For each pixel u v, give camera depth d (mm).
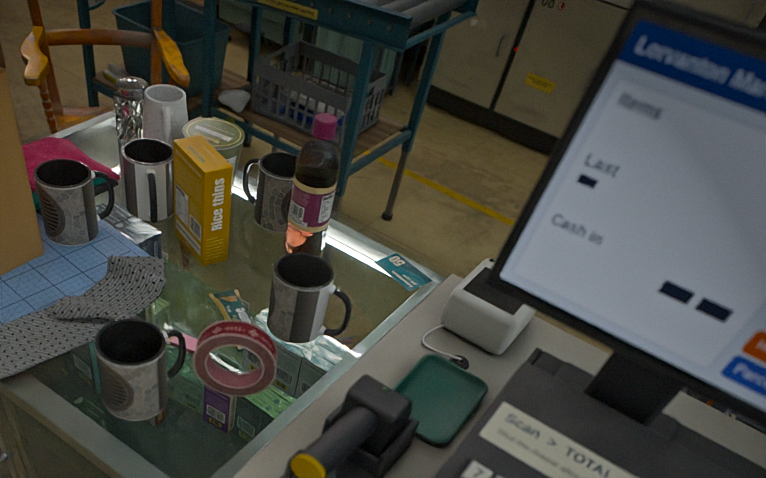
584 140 504
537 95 3093
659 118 472
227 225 927
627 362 598
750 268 480
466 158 3167
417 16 1871
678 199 487
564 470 583
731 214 472
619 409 633
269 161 1006
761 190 457
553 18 2868
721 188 469
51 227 929
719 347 514
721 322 506
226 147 975
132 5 2582
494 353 896
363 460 736
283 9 1989
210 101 2363
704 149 465
